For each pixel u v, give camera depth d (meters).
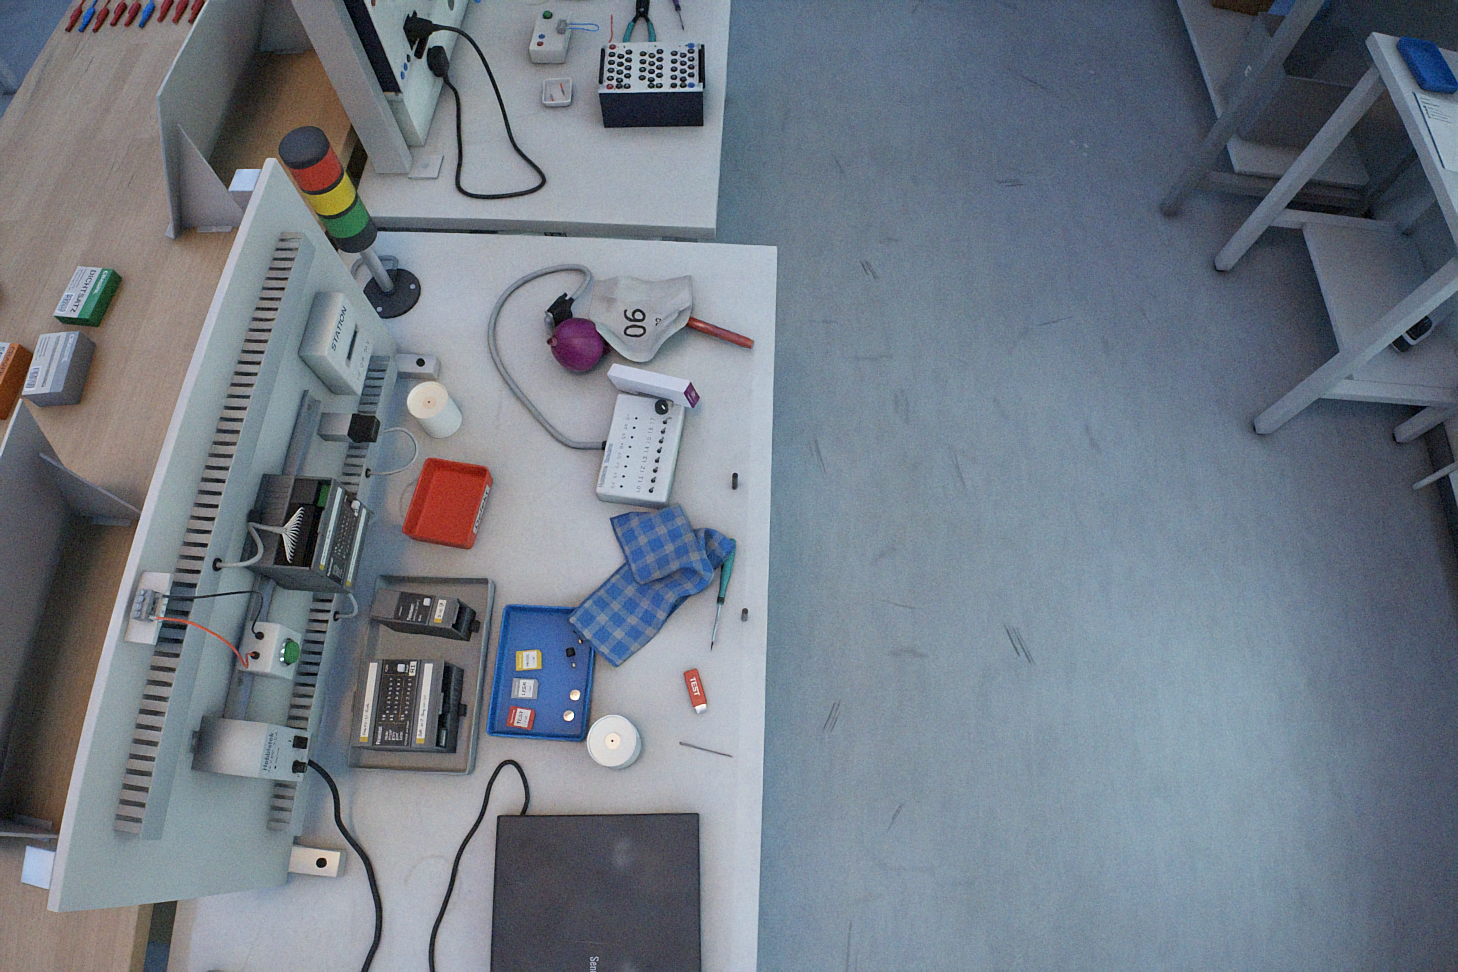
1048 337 2.138
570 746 0.964
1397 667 1.794
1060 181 2.355
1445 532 1.932
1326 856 1.628
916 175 2.351
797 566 1.881
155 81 1.324
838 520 1.927
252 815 0.809
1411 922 1.562
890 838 1.653
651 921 0.866
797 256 2.229
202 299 1.139
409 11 1.179
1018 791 1.691
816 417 2.034
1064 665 1.798
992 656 1.805
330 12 1.016
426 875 0.903
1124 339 2.140
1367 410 2.070
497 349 1.178
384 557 1.052
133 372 1.090
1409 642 1.818
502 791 0.942
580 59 1.417
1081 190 2.343
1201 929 1.576
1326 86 1.977
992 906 1.601
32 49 2.603
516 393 1.141
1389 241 1.993
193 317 1.126
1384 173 2.076
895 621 1.833
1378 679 1.783
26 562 0.850
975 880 1.621
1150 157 2.405
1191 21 2.413
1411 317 1.502
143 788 0.638
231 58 1.184
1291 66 2.201
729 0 1.485
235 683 0.770
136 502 1.013
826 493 1.954
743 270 1.239
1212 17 2.427
